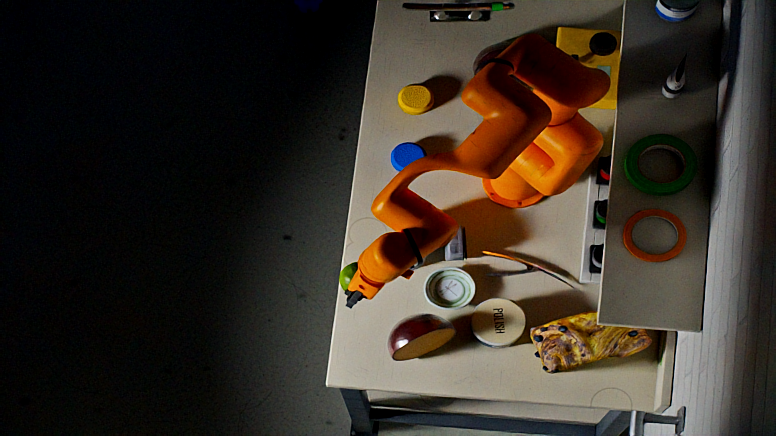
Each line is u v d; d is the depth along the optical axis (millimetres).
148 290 4240
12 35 4446
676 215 2914
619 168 2940
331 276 4243
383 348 3278
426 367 3266
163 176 4326
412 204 2801
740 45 2773
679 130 2959
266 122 4364
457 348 3276
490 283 3312
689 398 2913
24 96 4396
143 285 4244
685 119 2964
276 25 4441
